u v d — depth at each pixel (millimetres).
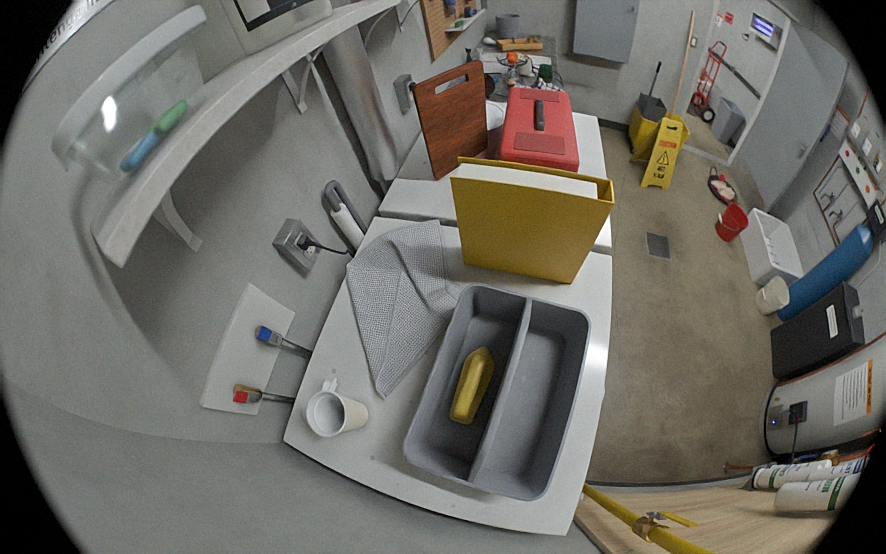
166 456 234
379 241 768
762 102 1158
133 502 93
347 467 501
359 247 777
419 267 703
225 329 443
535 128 666
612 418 1239
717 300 1403
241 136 398
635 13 1172
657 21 1204
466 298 560
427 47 999
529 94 758
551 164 619
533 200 438
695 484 834
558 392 505
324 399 484
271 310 551
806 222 974
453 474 395
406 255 724
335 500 428
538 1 1495
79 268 145
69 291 127
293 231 555
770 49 789
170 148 133
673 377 1260
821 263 706
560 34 1706
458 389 526
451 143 781
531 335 594
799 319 848
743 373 1119
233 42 290
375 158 768
